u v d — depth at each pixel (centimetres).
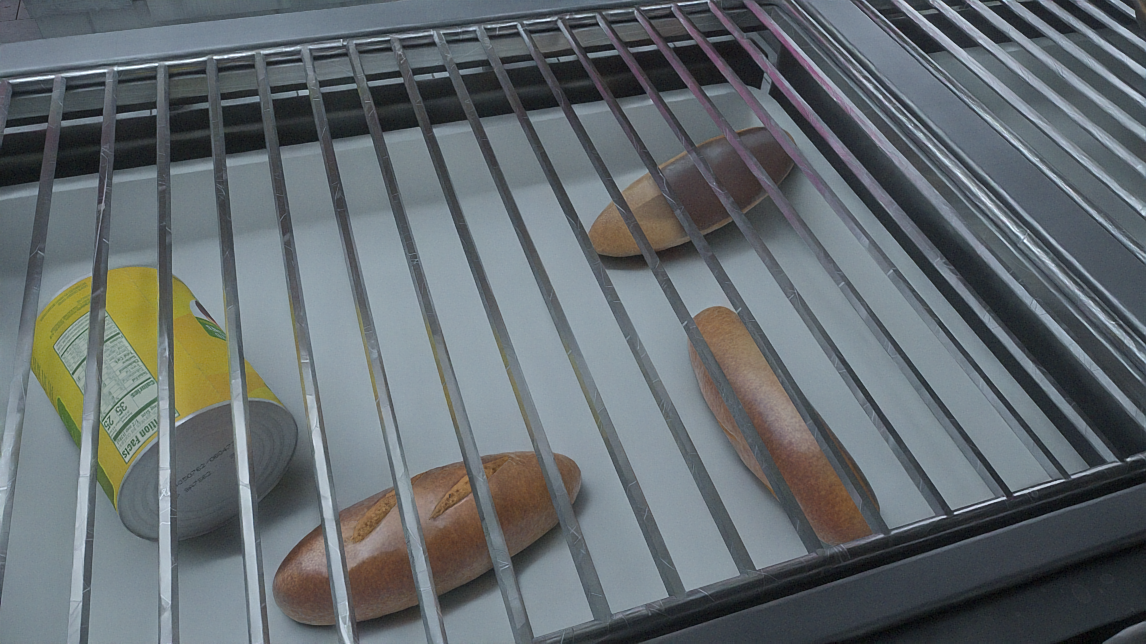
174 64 42.8
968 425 40.7
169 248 33.8
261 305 46.7
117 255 48.1
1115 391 31.2
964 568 25.8
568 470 37.4
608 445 28.4
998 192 39.0
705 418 42.9
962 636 25.2
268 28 45.3
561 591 36.3
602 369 44.8
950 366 41.3
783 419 37.3
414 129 49.9
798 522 26.7
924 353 42.9
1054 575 26.7
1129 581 26.7
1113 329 33.4
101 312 31.3
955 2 61.1
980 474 28.5
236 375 29.5
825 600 24.9
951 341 32.3
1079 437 38.3
